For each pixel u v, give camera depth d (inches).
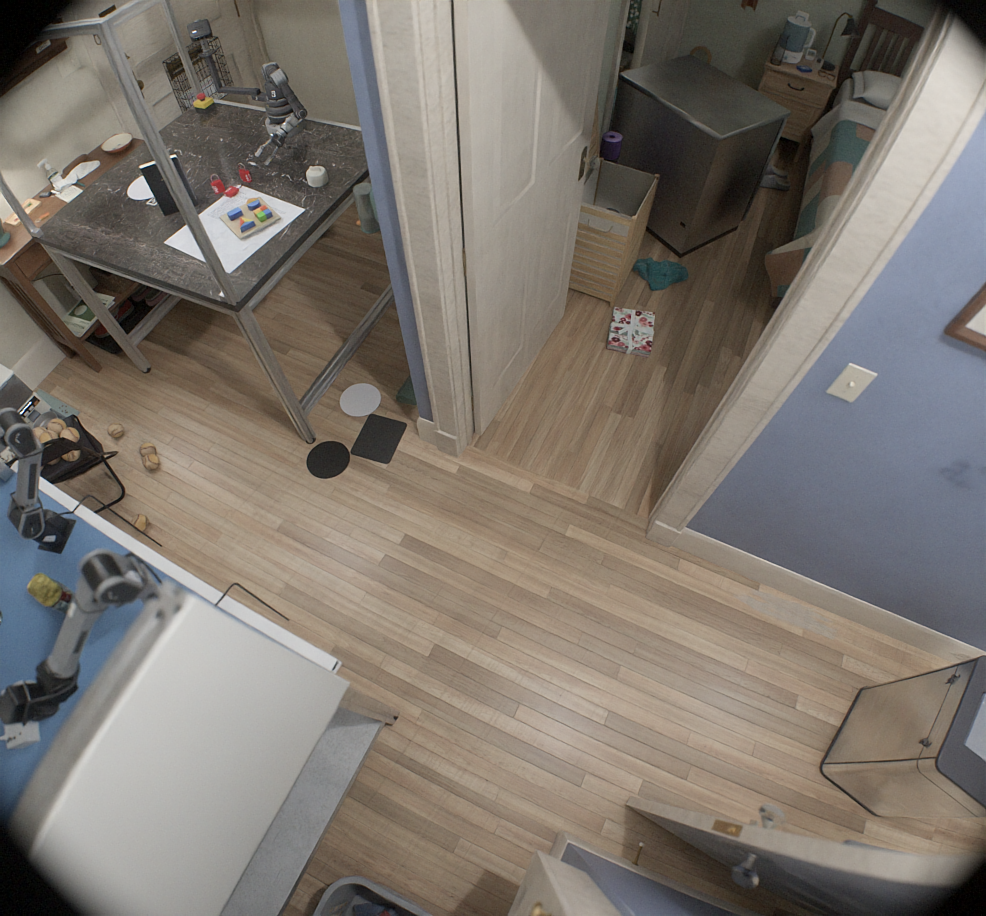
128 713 20.52
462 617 84.52
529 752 75.18
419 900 65.49
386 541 90.47
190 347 110.63
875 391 49.03
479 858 68.29
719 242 130.40
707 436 66.70
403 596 85.95
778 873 45.45
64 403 102.68
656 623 84.63
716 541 84.25
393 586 86.71
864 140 117.41
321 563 88.32
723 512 77.13
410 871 67.26
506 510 93.73
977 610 68.13
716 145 102.06
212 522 91.35
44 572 51.19
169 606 22.08
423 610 84.92
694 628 84.32
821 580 80.16
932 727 56.38
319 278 121.07
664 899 46.73
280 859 59.91
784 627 84.47
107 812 20.95
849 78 137.56
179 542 89.37
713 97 107.67
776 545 77.94
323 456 98.15
